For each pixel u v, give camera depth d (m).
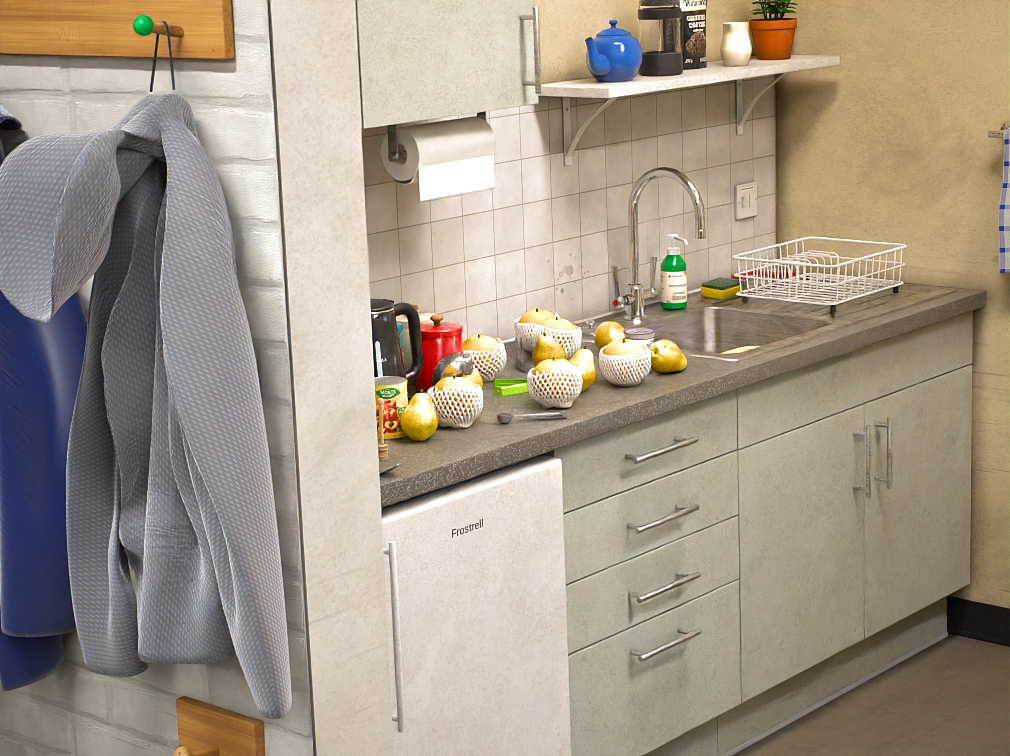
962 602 5.330
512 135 4.641
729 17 5.223
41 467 2.916
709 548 4.390
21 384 2.901
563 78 4.766
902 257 5.258
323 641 2.737
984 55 5.007
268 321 2.642
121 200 2.588
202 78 2.637
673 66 4.781
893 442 4.913
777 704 4.783
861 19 5.207
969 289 5.122
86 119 2.806
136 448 2.696
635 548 4.193
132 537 2.726
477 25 4.050
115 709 3.014
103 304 2.704
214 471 2.532
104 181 2.461
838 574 4.794
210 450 2.530
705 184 5.209
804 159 5.393
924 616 5.256
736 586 4.483
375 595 2.802
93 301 2.671
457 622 3.762
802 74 5.349
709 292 5.125
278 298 2.622
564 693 4.023
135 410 2.673
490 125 4.582
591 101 4.835
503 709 3.889
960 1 5.022
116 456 2.716
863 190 5.296
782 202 5.462
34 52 2.822
